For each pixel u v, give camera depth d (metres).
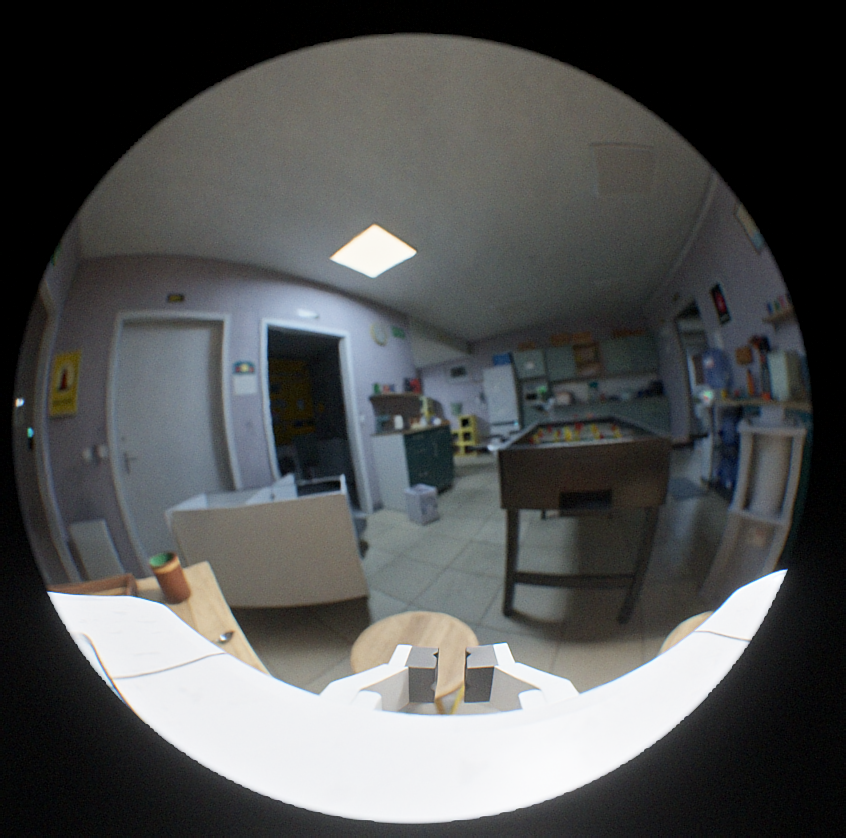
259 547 0.924
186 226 0.787
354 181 1.022
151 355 1.040
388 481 2.693
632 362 3.186
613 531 1.302
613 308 3.228
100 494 0.600
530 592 1.025
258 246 1.410
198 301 1.270
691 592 0.414
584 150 0.510
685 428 2.143
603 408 3.484
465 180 1.080
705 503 0.941
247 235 1.227
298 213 1.202
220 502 1.209
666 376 2.662
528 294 3.050
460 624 0.503
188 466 1.294
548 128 0.438
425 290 2.872
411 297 3.035
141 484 0.949
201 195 0.610
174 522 0.780
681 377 2.112
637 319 3.146
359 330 2.752
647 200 0.669
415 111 0.470
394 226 1.595
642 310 3.019
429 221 1.564
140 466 0.961
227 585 0.847
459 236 1.789
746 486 0.262
